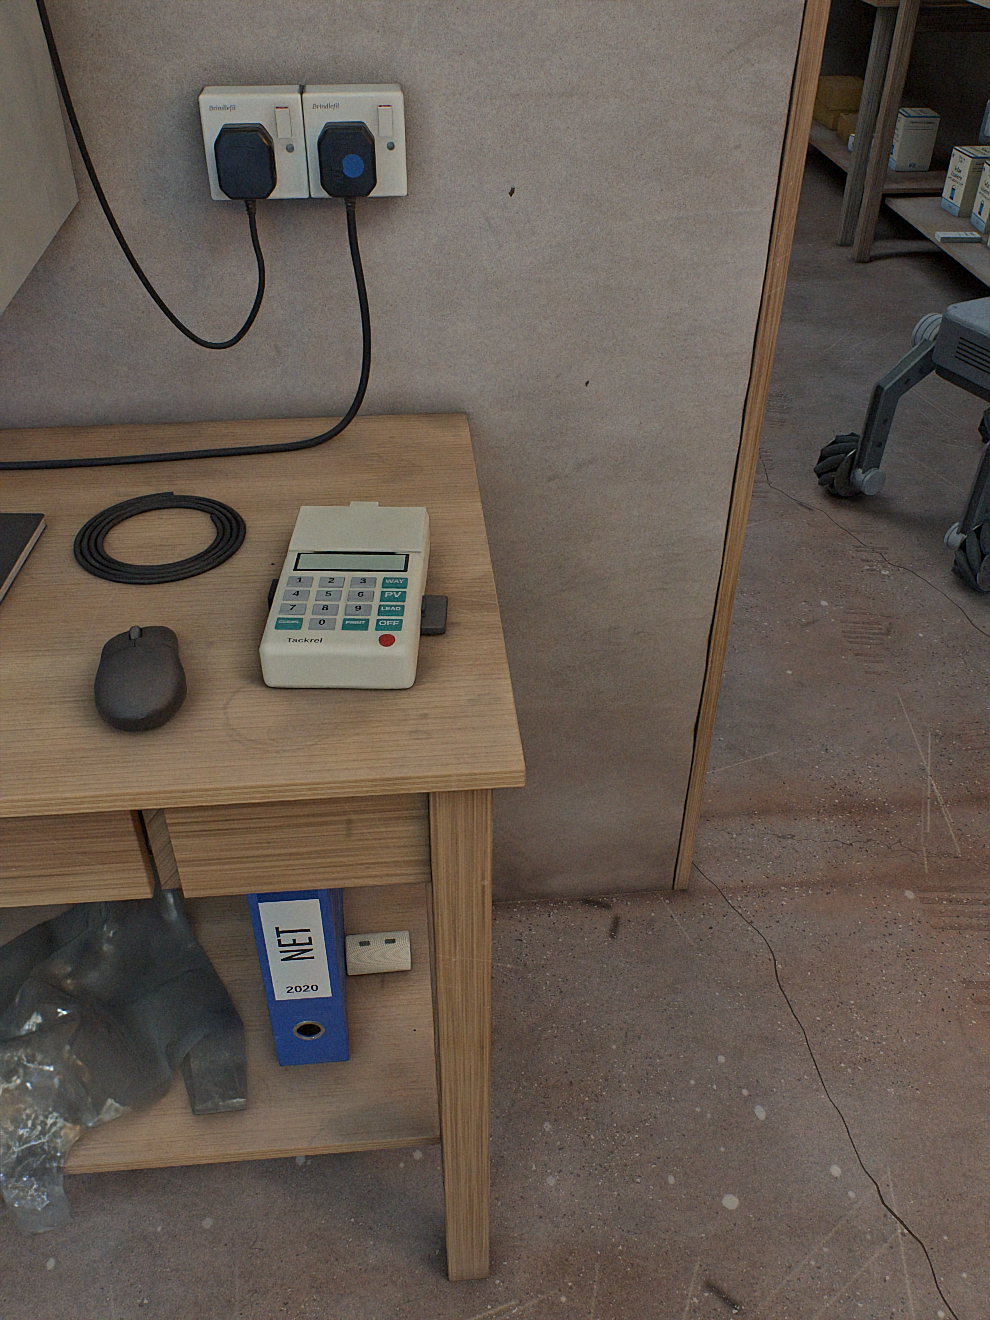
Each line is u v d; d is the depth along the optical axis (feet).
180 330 3.430
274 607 2.761
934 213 12.210
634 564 4.382
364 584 2.824
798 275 12.557
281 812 2.653
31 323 3.616
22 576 3.092
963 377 7.651
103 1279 4.099
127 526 3.302
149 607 2.980
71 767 2.496
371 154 3.202
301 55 3.225
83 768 2.494
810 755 6.349
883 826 5.921
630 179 3.513
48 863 2.675
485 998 3.101
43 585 3.058
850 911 5.471
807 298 11.994
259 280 3.397
